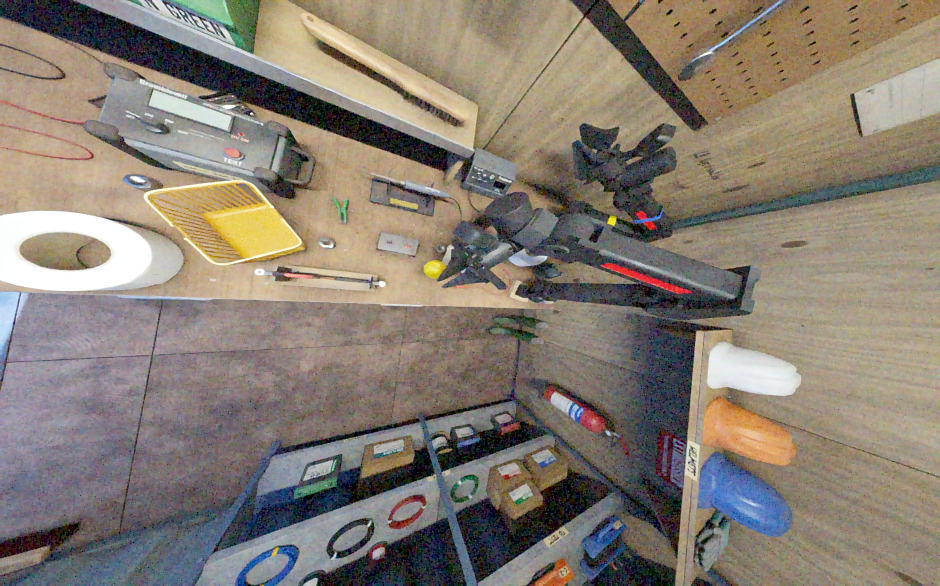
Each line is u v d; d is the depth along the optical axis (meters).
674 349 0.870
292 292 0.405
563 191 0.707
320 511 1.024
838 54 0.275
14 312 0.746
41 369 0.773
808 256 0.622
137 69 0.314
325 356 1.177
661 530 0.797
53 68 0.282
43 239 0.260
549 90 0.364
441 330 1.493
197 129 0.289
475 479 1.021
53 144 0.284
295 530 0.717
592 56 0.308
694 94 0.341
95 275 0.270
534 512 0.926
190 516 0.945
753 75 0.307
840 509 0.536
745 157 0.490
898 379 0.496
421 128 0.340
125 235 0.280
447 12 0.271
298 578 0.718
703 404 0.587
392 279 0.489
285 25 0.267
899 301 0.506
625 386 1.017
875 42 0.261
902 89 0.321
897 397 0.495
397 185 0.481
